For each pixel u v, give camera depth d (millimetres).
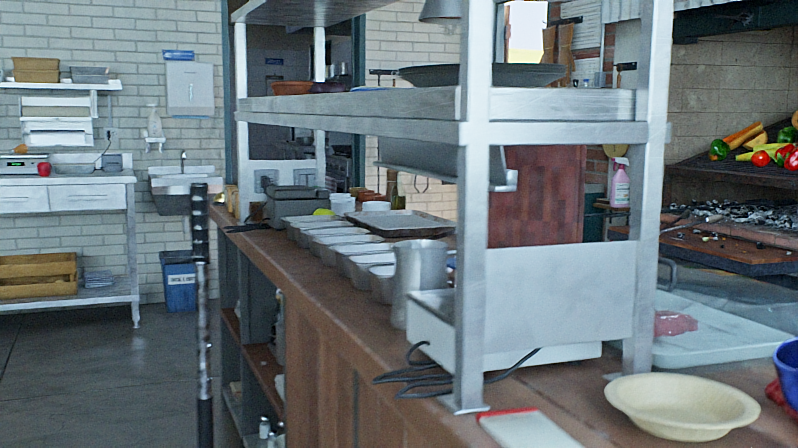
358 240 2033
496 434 938
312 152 7496
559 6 4576
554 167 1776
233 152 9933
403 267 1385
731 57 4073
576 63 4429
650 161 1063
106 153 4902
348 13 2278
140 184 5020
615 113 1074
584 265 1060
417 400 1080
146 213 5060
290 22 2535
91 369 3861
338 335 1446
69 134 4742
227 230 2743
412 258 1372
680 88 3987
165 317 4818
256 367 2517
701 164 3853
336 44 8920
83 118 4727
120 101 4908
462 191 983
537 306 1043
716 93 4072
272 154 10115
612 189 3996
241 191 2635
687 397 1047
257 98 2258
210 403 1960
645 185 1067
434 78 1164
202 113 4997
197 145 5112
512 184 1581
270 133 10067
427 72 1160
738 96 4125
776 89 4210
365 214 2774
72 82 4614
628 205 4023
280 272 1917
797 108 4282
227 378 3306
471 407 1018
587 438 945
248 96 9900
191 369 3868
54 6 4703
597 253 1065
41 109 4647
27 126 4739
